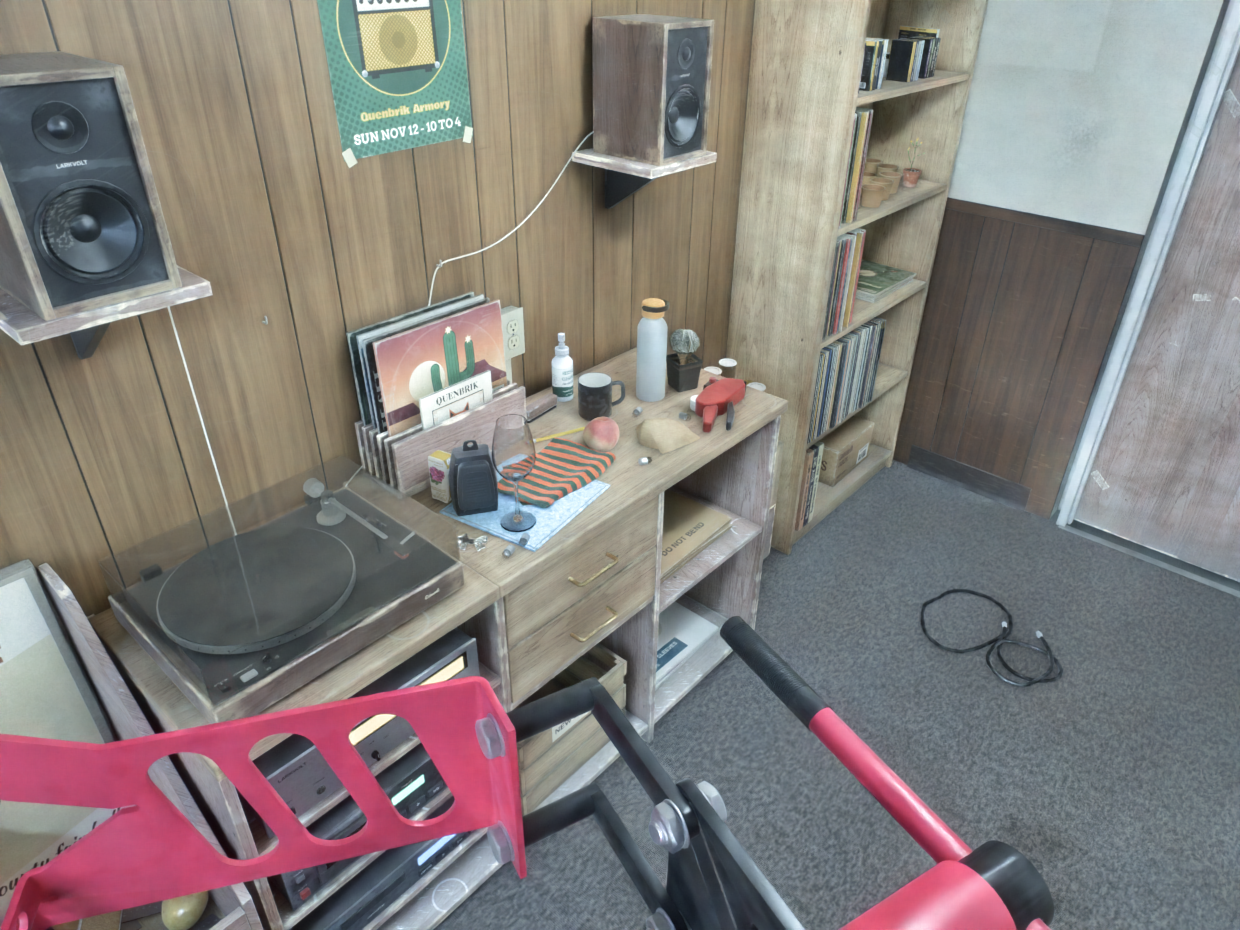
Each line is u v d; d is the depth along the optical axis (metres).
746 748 2.246
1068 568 2.928
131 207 1.087
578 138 1.951
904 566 2.920
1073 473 3.036
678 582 2.124
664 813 0.727
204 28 1.282
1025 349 2.990
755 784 2.150
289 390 1.609
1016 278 2.917
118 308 1.103
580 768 2.101
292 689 1.257
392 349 1.634
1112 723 2.342
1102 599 2.791
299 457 1.679
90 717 1.444
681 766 2.193
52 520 1.365
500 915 1.849
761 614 2.697
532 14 1.731
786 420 2.737
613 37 1.791
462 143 1.712
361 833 0.898
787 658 2.533
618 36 1.782
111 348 1.341
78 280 1.066
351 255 1.609
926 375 3.280
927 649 2.576
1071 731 2.316
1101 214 2.671
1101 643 2.613
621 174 2.021
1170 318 2.702
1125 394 2.879
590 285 2.163
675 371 2.141
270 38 1.359
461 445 1.798
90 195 1.049
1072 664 2.534
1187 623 2.698
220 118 1.344
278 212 1.470
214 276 1.425
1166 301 2.692
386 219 1.639
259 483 1.631
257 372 1.546
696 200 2.379
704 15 2.132
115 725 1.470
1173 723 2.347
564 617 1.722
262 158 1.417
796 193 2.401
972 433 3.245
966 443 3.278
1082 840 2.032
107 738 1.472
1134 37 2.442
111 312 1.098
